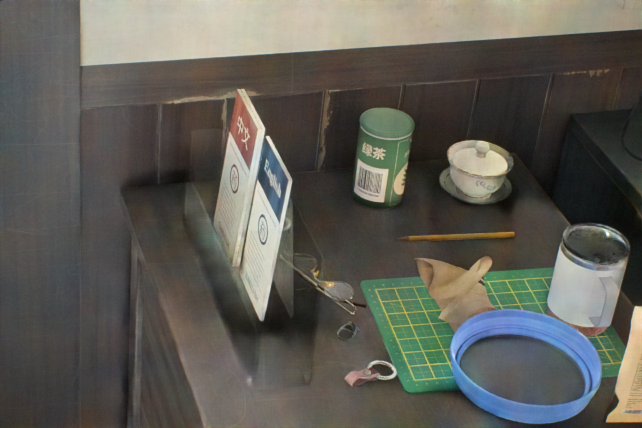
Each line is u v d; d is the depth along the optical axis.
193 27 1.907
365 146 1.962
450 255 1.934
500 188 2.063
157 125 1.980
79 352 2.162
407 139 1.957
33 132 1.921
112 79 1.915
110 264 2.090
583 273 1.753
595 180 2.092
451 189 2.050
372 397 1.682
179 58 1.927
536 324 1.791
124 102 1.941
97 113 1.938
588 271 1.749
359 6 1.967
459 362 1.732
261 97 2.004
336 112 2.057
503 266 1.925
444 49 2.051
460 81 2.093
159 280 1.827
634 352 1.606
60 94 1.900
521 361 1.750
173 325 1.756
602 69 2.161
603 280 1.747
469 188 2.015
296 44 1.971
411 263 1.910
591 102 2.192
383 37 2.008
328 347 1.750
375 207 2.005
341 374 1.710
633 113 2.107
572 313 1.789
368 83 2.045
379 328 1.785
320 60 1.998
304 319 1.790
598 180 2.084
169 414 1.936
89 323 2.141
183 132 1.997
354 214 1.993
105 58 1.893
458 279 1.875
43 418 2.216
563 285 1.781
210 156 2.034
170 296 1.803
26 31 1.833
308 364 1.720
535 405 1.641
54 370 2.168
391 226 1.977
